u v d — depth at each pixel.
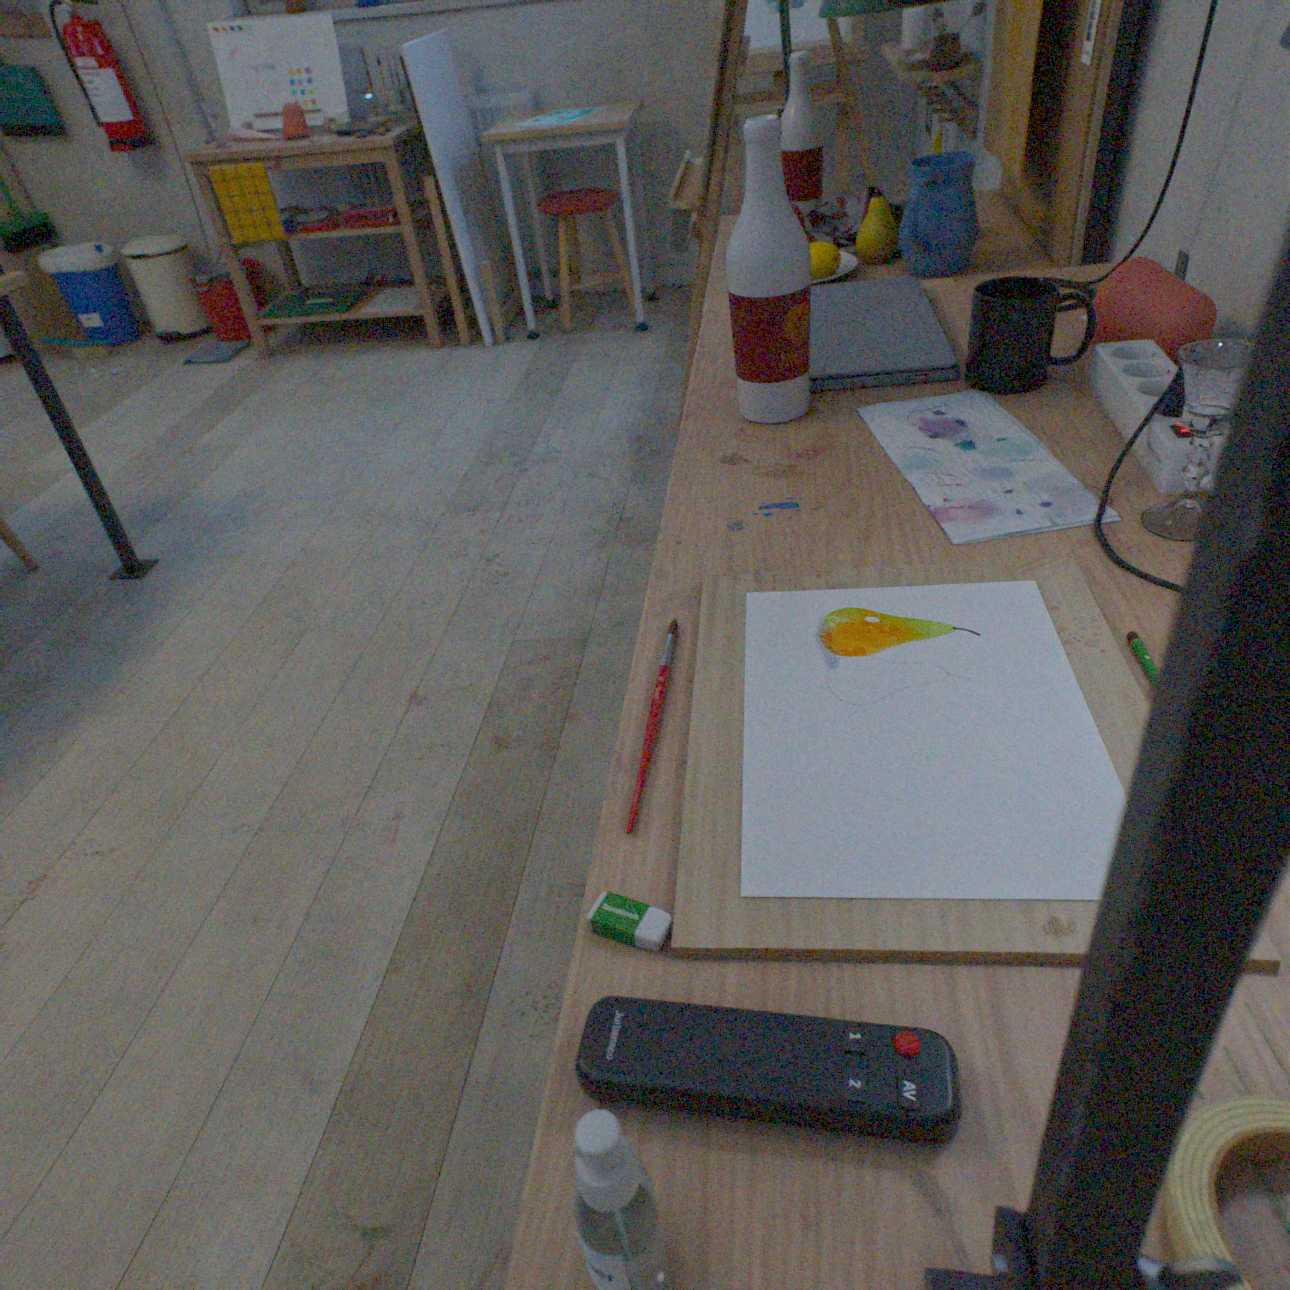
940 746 0.615
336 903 1.630
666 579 0.826
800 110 1.833
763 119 0.937
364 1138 1.303
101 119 4.022
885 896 0.527
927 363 1.094
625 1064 0.452
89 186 4.332
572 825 1.713
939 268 1.580
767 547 0.852
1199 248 1.195
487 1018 1.424
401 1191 1.243
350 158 3.562
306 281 4.453
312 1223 1.228
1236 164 1.106
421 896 1.621
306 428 3.364
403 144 3.929
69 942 1.630
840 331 1.208
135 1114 1.372
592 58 3.847
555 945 1.513
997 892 0.523
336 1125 1.322
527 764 1.855
